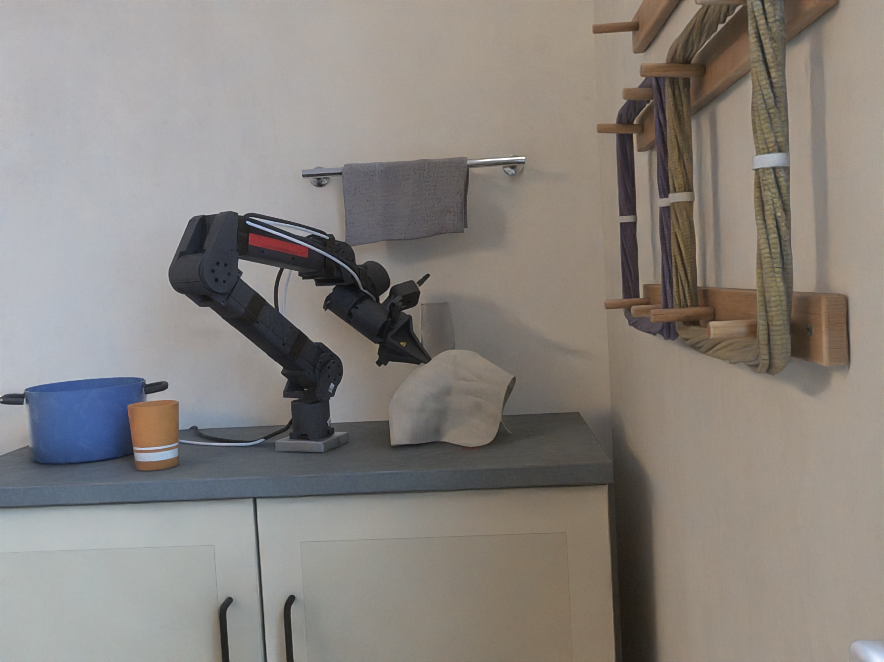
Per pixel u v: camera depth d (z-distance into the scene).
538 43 1.605
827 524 0.582
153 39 1.647
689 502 1.000
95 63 1.656
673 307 0.857
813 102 0.569
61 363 1.694
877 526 0.505
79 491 1.229
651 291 1.081
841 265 0.537
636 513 1.392
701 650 0.977
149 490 1.223
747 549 0.774
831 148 0.543
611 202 1.492
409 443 1.352
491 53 1.611
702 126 0.855
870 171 0.490
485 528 1.218
